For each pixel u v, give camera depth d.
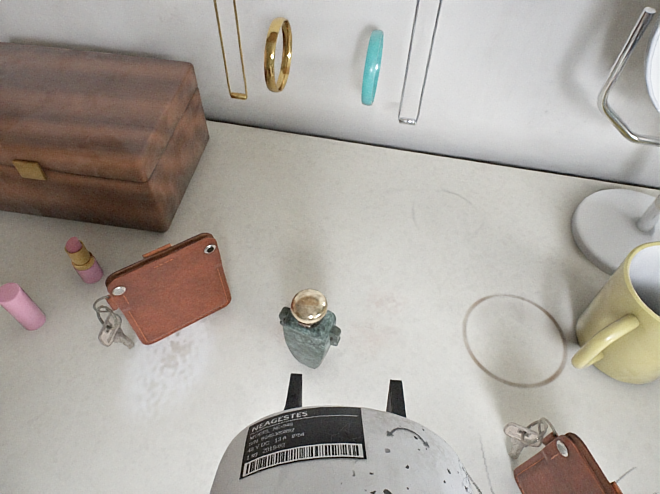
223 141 0.579
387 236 0.497
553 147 0.546
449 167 0.558
